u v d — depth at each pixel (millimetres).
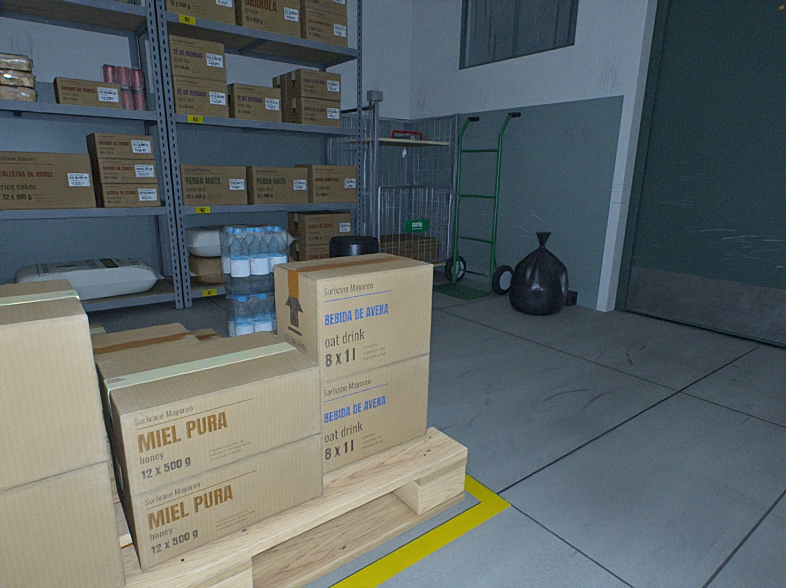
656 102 2566
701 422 1577
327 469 1032
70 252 2769
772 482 1271
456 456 1120
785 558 1016
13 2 2271
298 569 936
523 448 1406
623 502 1181
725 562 1002
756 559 1012
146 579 758
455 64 3538
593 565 988
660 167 2596
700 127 2420
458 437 1458
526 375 1921
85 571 705
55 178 2286
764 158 2231
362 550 997
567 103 2857
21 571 653
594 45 2681
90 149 2542
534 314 2732
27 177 2222
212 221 3212
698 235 2495
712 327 2504
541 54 2948
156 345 1086
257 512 879
